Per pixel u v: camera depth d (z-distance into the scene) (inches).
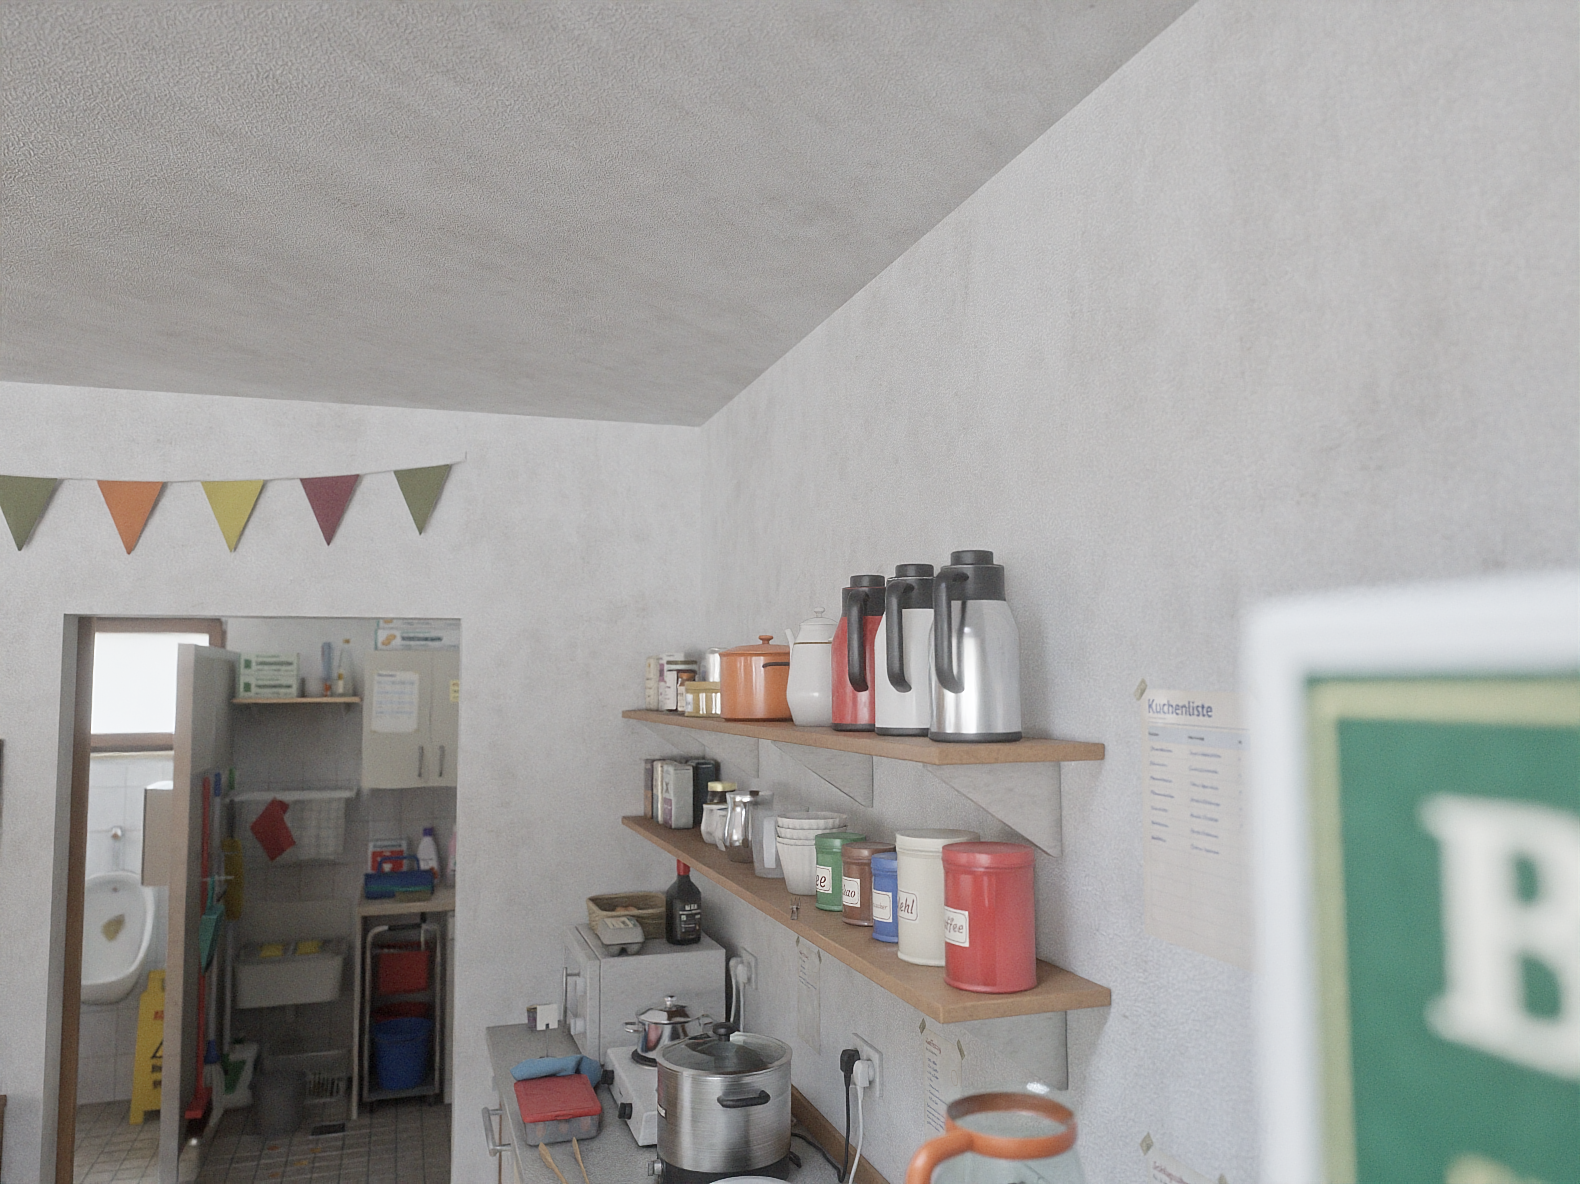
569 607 136.41
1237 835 50.22
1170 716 54.74
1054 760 58.68
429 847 223.09
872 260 86.76
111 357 111.25
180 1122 170.95
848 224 79.91
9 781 117.41
